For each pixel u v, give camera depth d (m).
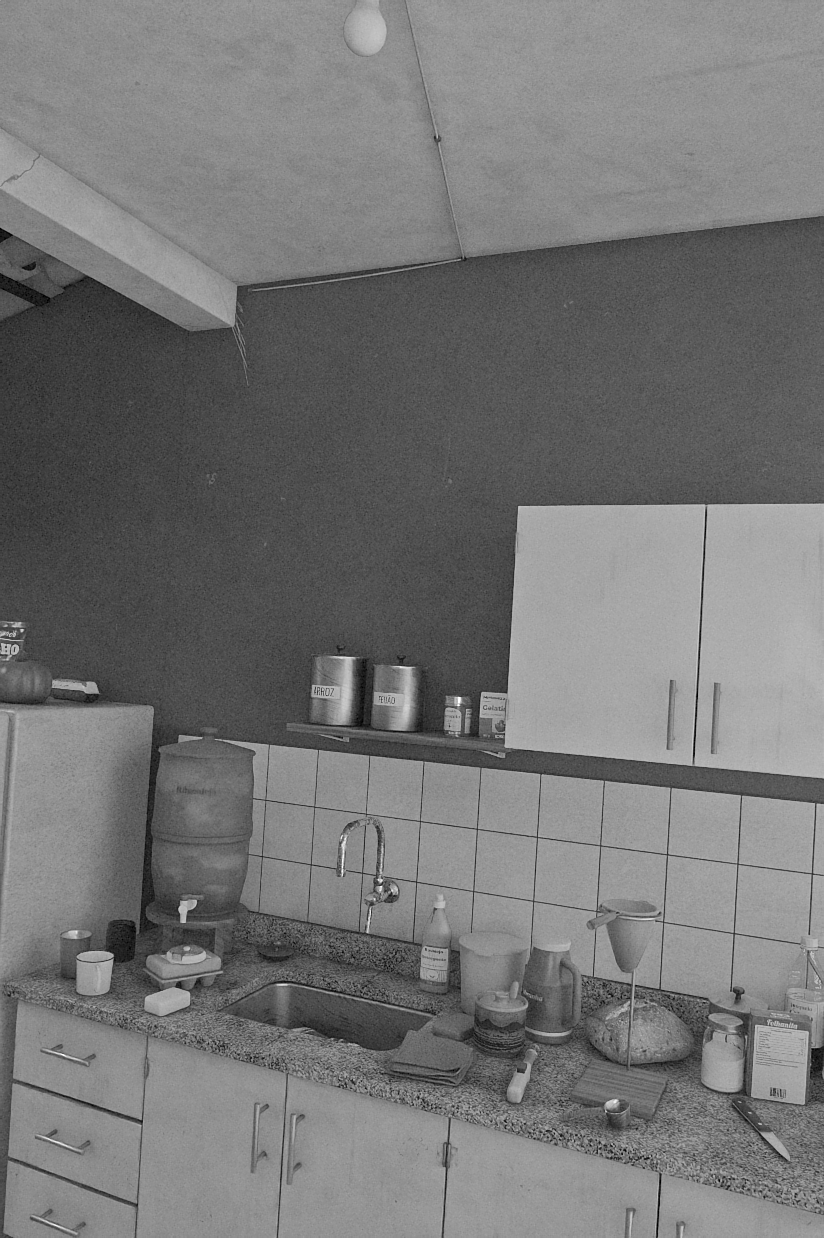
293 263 2.552
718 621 1.855
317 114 1.832
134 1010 2.050
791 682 1.795
